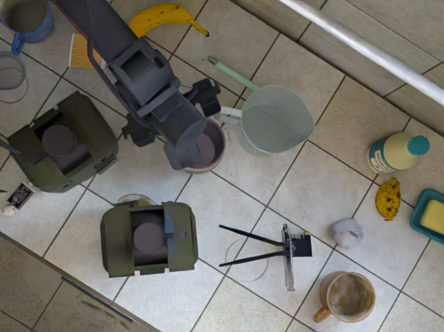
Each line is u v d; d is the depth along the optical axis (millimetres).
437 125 1356
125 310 1291
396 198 1314
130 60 955
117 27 938
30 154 1122
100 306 2106
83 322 2098
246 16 1358
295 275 1324
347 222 1305
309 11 1027
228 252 1316
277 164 1339
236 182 1329
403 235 1349
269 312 1314
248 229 1323
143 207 1134
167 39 1340
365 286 1285
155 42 1339
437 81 1167
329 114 1356
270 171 1337
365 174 1353
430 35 1030
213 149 1325
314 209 1338
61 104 1133
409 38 1079
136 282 1297
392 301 1337
